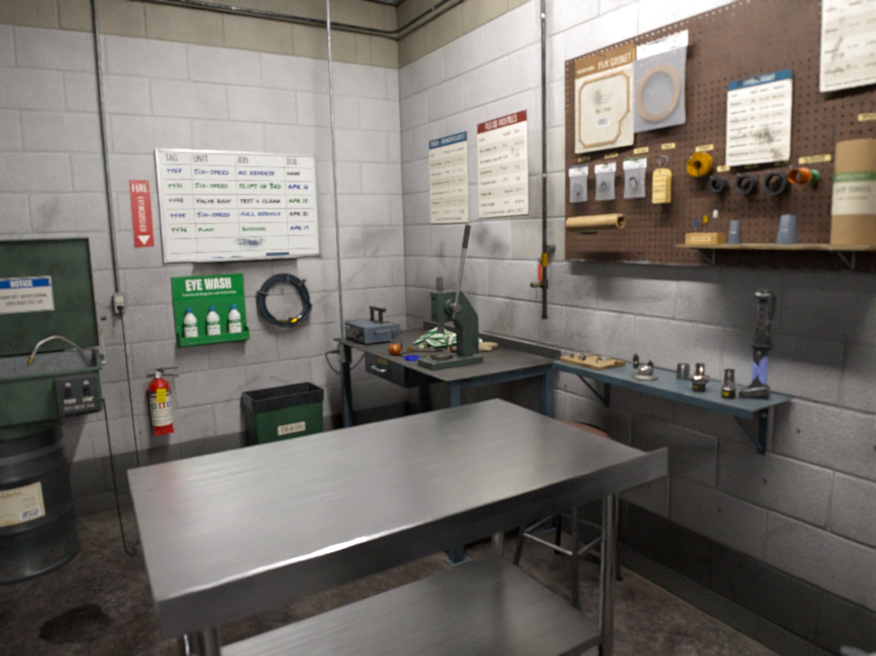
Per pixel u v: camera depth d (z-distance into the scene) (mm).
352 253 3879
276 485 1466
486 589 1919
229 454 1684
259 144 3493
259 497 1398
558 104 2688
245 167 3453
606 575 1649
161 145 3219
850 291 1730
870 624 1755
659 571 2450
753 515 2065
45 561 2621
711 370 2159
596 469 1424
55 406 2528
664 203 2225
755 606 2086
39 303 2876
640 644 2107
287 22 3493
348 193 3820
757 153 1884
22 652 2099
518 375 2744
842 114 1669
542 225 2780
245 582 1007
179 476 1530
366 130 3836
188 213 3320
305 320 3765
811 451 1873
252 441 3532
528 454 1635
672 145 2168
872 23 1563
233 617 1003
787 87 1783
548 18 2683
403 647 1650
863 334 1710
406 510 1318
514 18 2880
